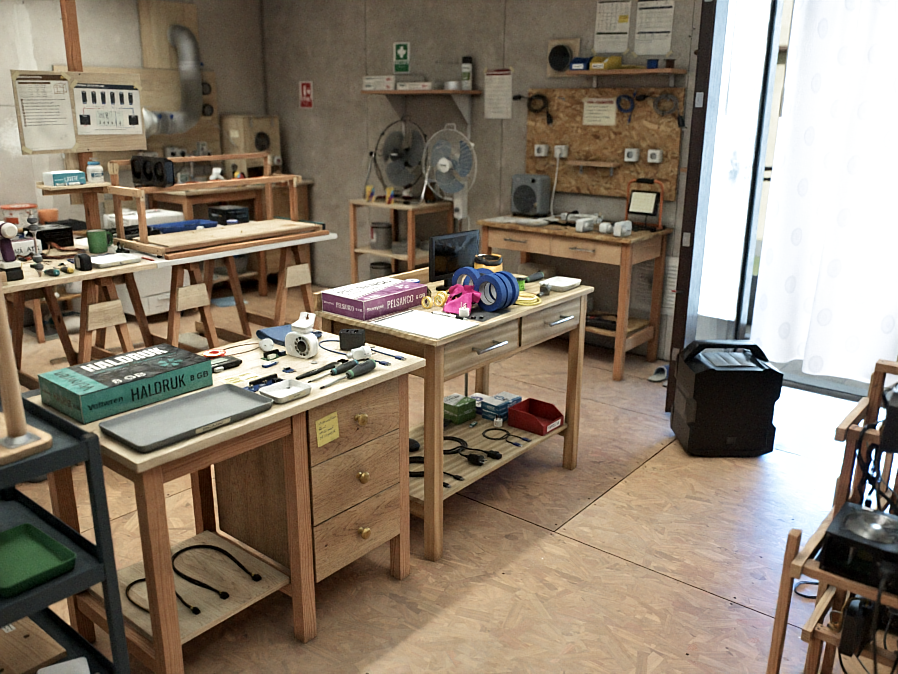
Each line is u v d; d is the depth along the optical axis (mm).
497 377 4240
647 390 4062
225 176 6081
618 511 2842
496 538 2658
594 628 2200
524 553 2570
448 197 5296
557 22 4502
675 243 4338
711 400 3212
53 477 1955
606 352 4687
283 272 3812
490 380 4193
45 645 1787
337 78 5718
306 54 5870
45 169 5043
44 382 1855
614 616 2253
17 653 1760
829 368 3703
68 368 1918
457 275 2704
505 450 2871
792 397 3977
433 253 2771
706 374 3175
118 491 2957
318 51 5782
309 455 2007
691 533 2697
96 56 5162
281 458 2086
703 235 3505
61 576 1568
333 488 2093
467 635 2168
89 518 2761
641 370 4371
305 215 6163
